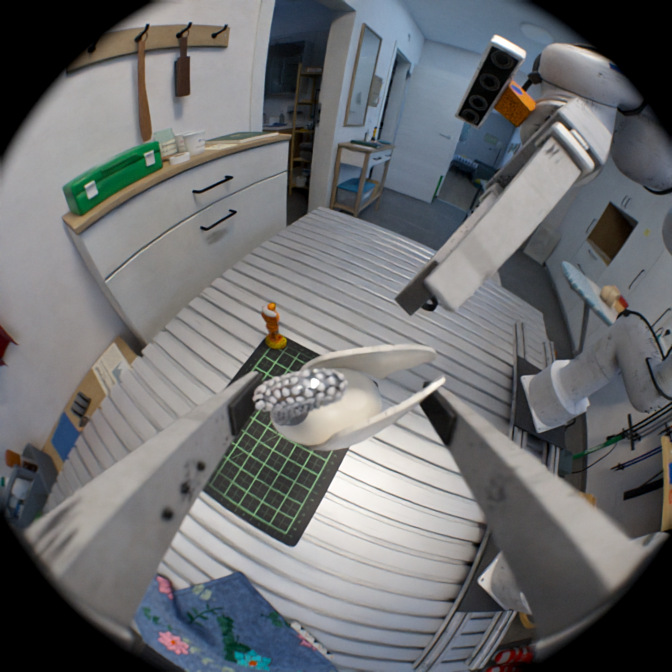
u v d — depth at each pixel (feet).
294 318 1.516
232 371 1.240
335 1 1.192
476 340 1.642
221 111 1.876
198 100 1.484
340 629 0.500
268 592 0.600
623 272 3.395
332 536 0.827
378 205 7.925
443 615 0.553
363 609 0.587
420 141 7.627
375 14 1.862
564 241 7.118
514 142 13.759
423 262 2.136
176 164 1.356
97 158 0.936
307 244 2.021
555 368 1.124
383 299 1.764
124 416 0.965
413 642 0.427
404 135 7.681
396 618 0.548
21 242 0.536
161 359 1.191
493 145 17.242
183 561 0.590
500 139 16.247
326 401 0.261
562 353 5.337
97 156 0.922
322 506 0.911
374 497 0.963
